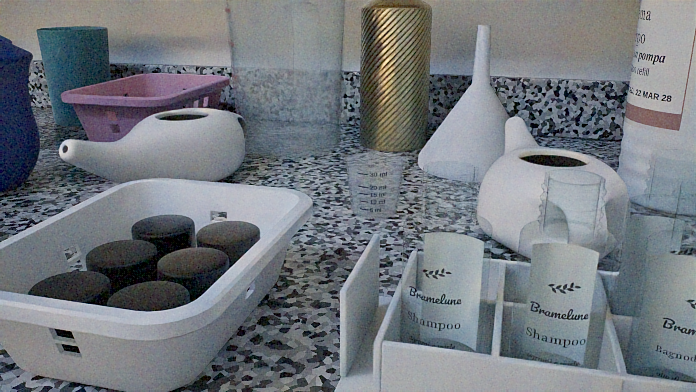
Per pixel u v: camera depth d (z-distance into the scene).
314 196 0.470
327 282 0.333
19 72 0.450
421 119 0.596
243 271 0.243
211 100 0.664
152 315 0.209
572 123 0.645
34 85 0.801
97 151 0.415
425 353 0.218
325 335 0.283
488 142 0.508
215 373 0.255
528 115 0.654
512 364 0.211
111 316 0.209
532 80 0.643
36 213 0.434
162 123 0.472
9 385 0.246
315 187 0.491
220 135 0.482
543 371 0.208
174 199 0.353
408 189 0.486
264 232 0.340
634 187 0.449
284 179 0.511
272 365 0.260
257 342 0.277
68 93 0.582
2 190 0.474
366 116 0.599
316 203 0.455
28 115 0.468
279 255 0.311
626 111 0.458
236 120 0.514
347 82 0.694
